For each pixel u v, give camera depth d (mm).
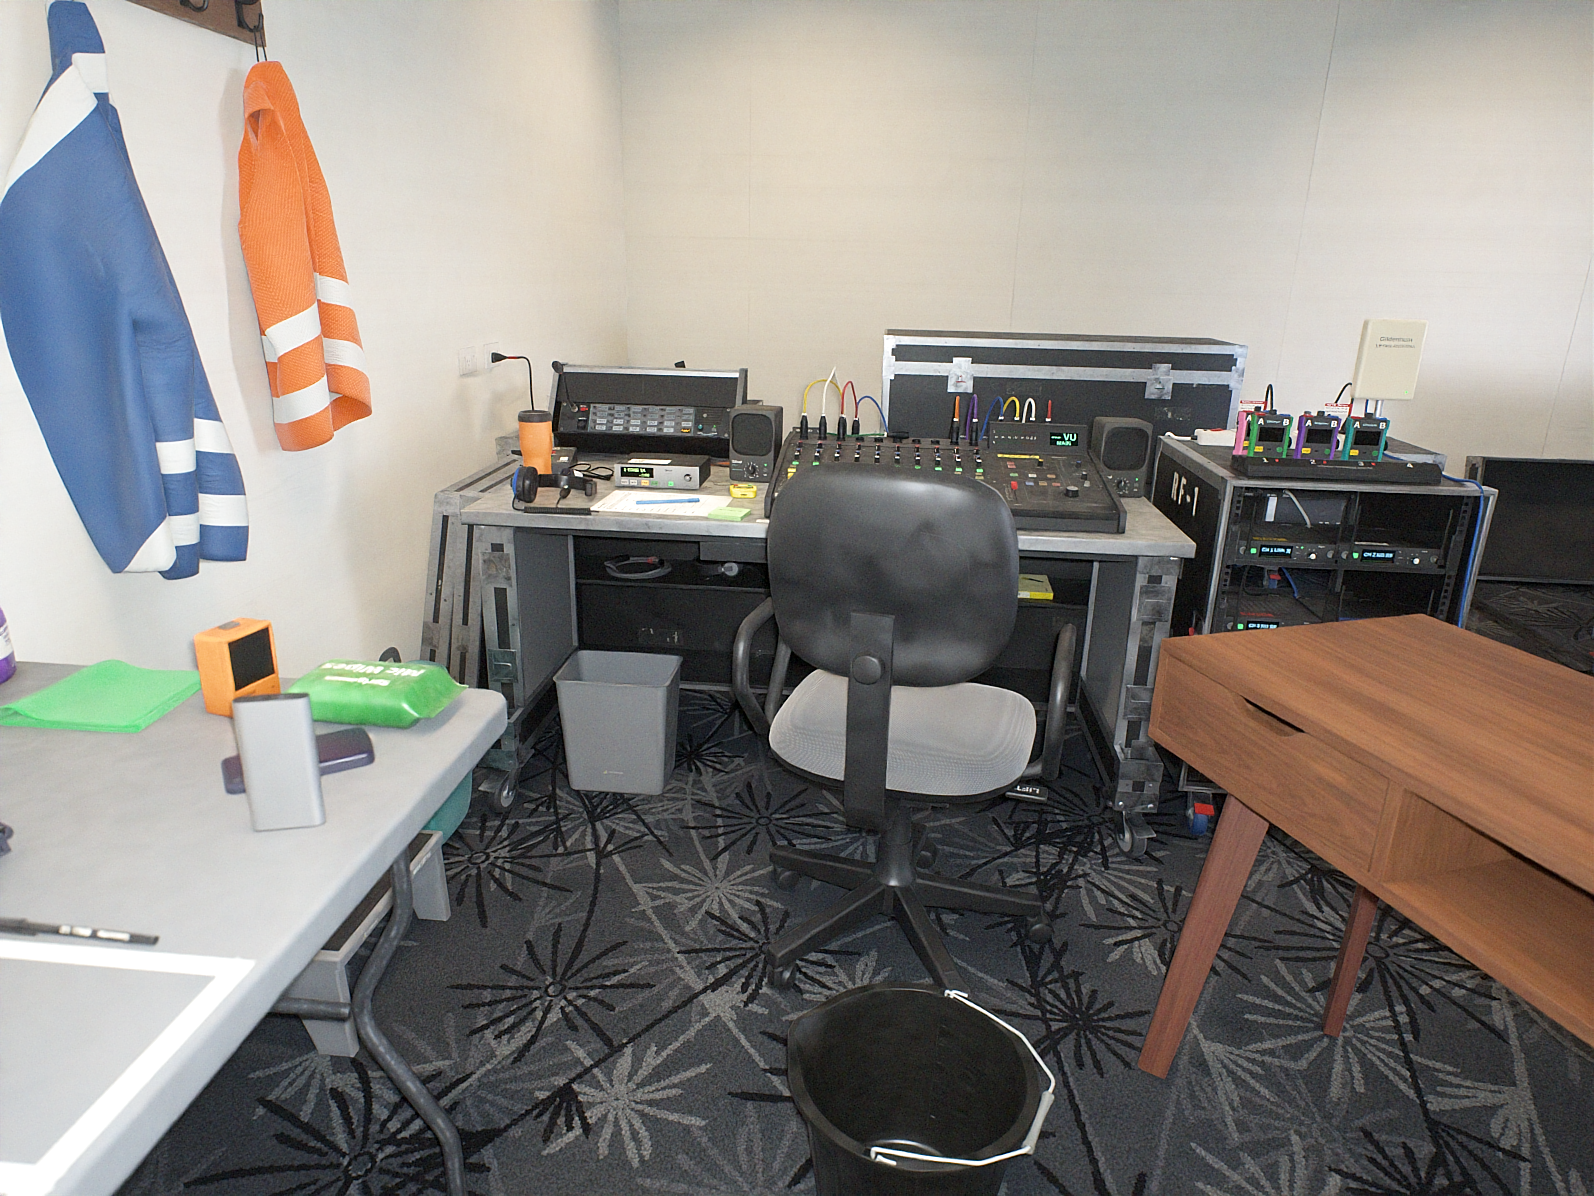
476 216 2982
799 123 4411
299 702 963
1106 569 2538
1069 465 2444
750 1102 1623
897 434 2668
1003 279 4525
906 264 4546
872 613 1500
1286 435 2192
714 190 4530
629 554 3069
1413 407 4520
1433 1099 1661
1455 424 4524
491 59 3032
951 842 2376
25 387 1450
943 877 2000
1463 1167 1534
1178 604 2454
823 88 4359
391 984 1868
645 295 4701
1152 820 2492
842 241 4543
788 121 4413
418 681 1227
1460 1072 1719
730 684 2880
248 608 1995
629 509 2285
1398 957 2008
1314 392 4542
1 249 1400
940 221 4476
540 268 3545
